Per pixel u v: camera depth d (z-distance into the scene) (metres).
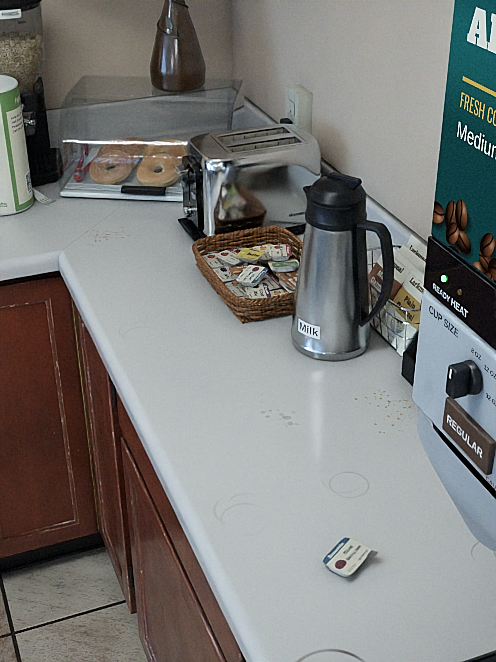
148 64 2.463
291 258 1.915
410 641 1.105
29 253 1.958
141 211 2.130
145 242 1.997
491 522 0.716
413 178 1.767
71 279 1.872
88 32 2.369
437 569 1.201
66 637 2.265
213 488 1.335
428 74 1.650
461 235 0.677
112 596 2.373
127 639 2.259
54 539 2.349
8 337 2.043
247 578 1.191
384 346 1.646
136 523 1.864
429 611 1.143
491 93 0.611
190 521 1.287
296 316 1.608
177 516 1.336
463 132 0.650
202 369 1.590
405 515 1.286
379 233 1.482
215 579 1.202
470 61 0.626
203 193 1.922
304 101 2.109
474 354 0.691
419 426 0.812
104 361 1.662
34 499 2.277
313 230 1.522
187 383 1.555
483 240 0.652
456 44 0.637
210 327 1.704
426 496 1.318
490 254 0.648
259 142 1.961
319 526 1.269
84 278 1.864
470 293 0.682
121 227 2.059
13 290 1.986
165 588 1.720
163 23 2.137
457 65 0.641
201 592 1.405
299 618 1.136
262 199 1.941
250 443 1.420
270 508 1.299
